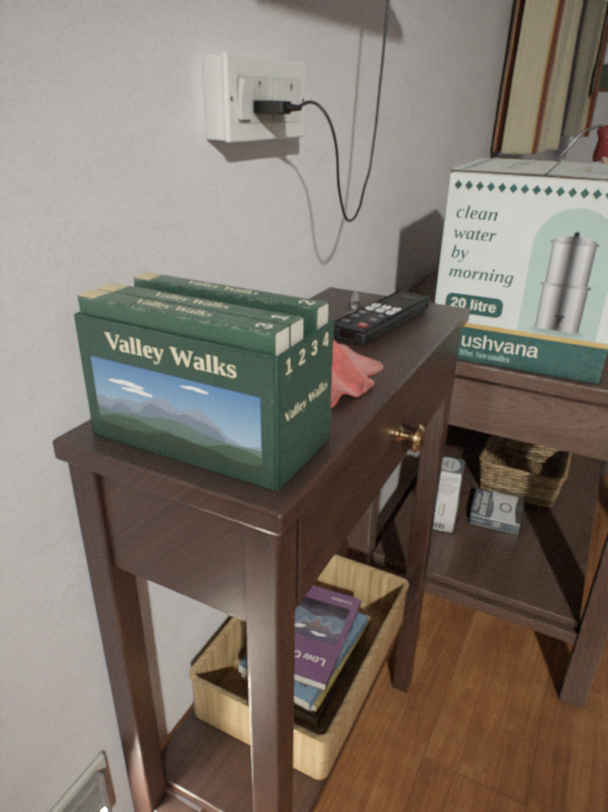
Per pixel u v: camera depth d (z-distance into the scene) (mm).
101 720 738
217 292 519
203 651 939
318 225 968
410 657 1235
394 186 1239
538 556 1384
